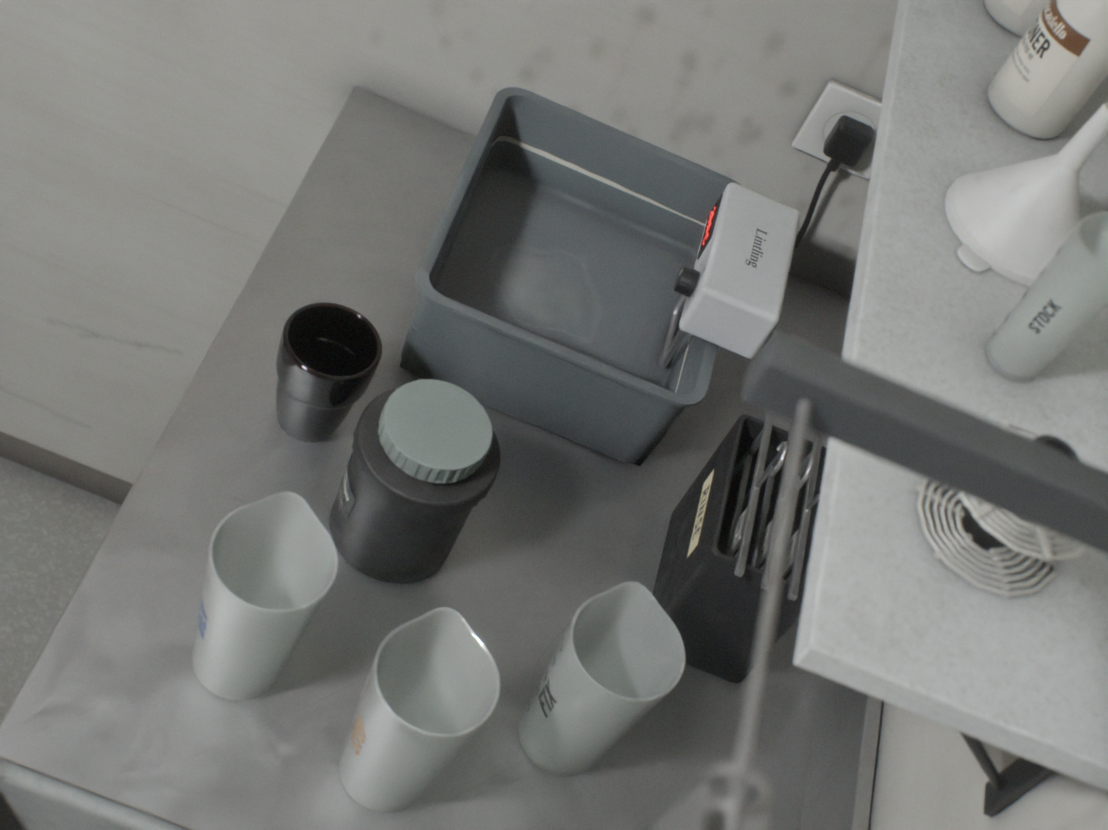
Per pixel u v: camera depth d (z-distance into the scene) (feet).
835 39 4.582
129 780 3.474
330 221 4.707
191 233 5.836
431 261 4.214
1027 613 2.673
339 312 4.064
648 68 4.812
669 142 5.000
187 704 3.626
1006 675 2.574
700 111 4.883
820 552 2.624
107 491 7.229
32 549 6.999
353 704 3.764
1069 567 2.774
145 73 5.314
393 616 3.948
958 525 2.733
